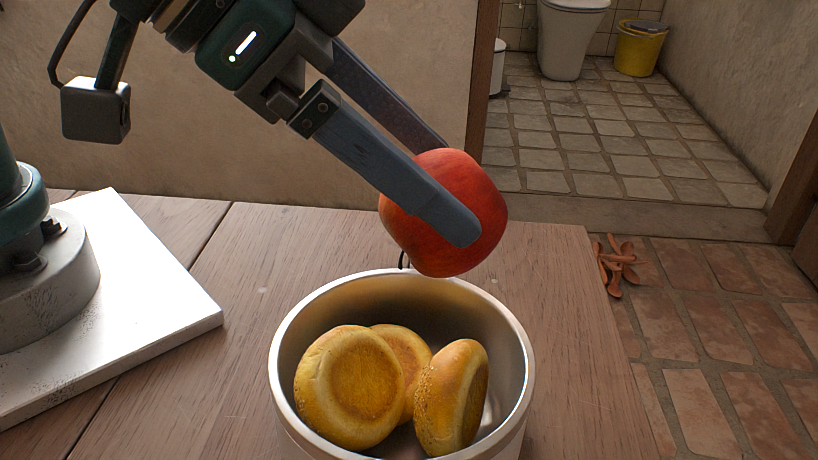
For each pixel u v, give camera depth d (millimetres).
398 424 365
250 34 209
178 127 1876
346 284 403
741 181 2332
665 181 2314
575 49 3158
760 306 1677
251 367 434
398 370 352
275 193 1992
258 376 427
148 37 1715
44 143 1951
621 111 2939
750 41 2491
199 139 1895
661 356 1494
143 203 623
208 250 556
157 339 432
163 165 1964
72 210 577
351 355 333
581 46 3150
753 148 2406
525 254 568
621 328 1576
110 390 415
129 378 421
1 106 1883
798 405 1373
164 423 390
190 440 379
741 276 1794
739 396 1391
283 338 356
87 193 637
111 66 238
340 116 225
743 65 2535
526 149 2514
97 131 245
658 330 1576
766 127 2320
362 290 412
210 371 429
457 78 1711
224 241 570
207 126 1866
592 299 514
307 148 1882
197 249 556
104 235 542
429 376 336
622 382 434
